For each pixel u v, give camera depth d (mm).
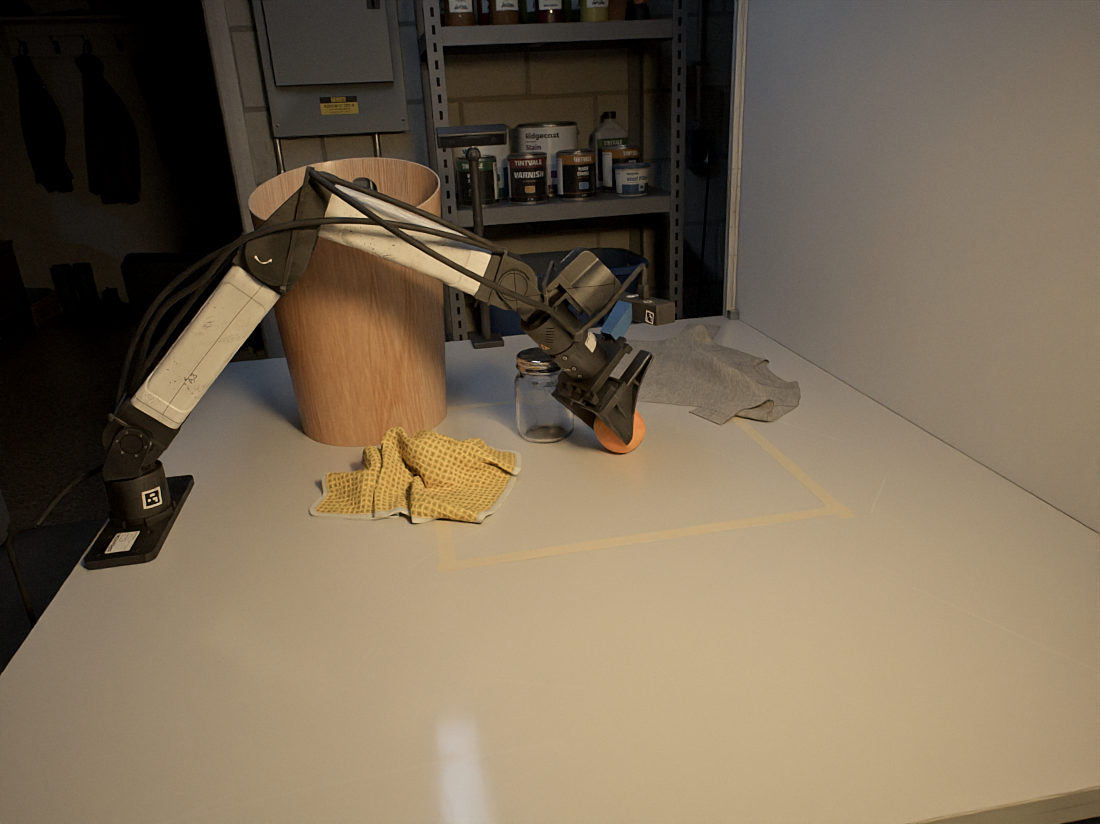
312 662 688
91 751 605
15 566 936
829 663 657
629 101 2427
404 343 1084
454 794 550
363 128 2243
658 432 1120
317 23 2107
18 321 4696
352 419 1102
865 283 1186
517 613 739
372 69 2170
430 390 1146
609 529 875
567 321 936
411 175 1192
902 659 658
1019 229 883
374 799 549
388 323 1061
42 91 4902
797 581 767
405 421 1126
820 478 966
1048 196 840
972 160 943
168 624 750
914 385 1096
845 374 1268
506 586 781
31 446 3229
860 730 588
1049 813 535
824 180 1268
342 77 2162
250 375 1450
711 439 1089
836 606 728
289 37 2106
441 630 721
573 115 2415
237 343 872
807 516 881
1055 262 840
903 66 1049
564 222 2520
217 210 5407
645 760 570
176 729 622
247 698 650
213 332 861
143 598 793
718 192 2586
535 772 564
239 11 2156
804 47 1286
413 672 669
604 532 869
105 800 561
